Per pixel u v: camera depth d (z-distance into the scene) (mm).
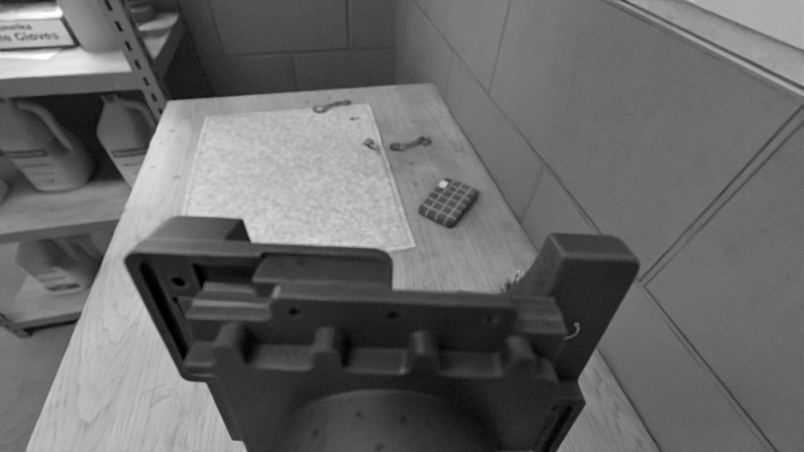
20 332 1312
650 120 332
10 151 1010
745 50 252
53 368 1267
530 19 487
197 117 760
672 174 318
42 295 1348
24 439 1119
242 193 601
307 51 1215
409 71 1130
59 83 774
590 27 387
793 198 237
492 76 612
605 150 390
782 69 234
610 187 390
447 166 679
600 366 428
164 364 409
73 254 1311
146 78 803
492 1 578
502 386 77
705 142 287
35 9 835
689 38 288
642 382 385
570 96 432
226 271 85
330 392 79
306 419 79
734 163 269
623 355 406
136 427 366
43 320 1297
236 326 74
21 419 1156
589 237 93
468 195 599
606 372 423
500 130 611
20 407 1179
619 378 417
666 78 311
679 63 299
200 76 1193
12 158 1028
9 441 1114
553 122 470
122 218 558
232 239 89
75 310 1312
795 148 233
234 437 139
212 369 75
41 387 1223
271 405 82
